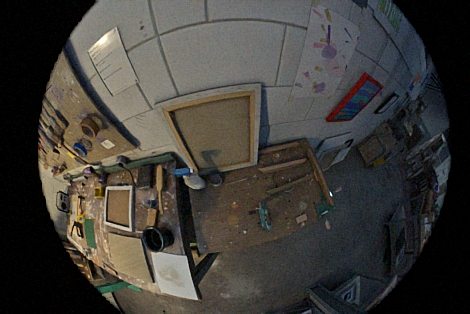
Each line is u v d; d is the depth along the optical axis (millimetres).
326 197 630
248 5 175
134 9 79
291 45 296
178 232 469
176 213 522
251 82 408
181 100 373
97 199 447
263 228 560
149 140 511
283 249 1047
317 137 959
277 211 617
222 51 287
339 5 130
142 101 331
